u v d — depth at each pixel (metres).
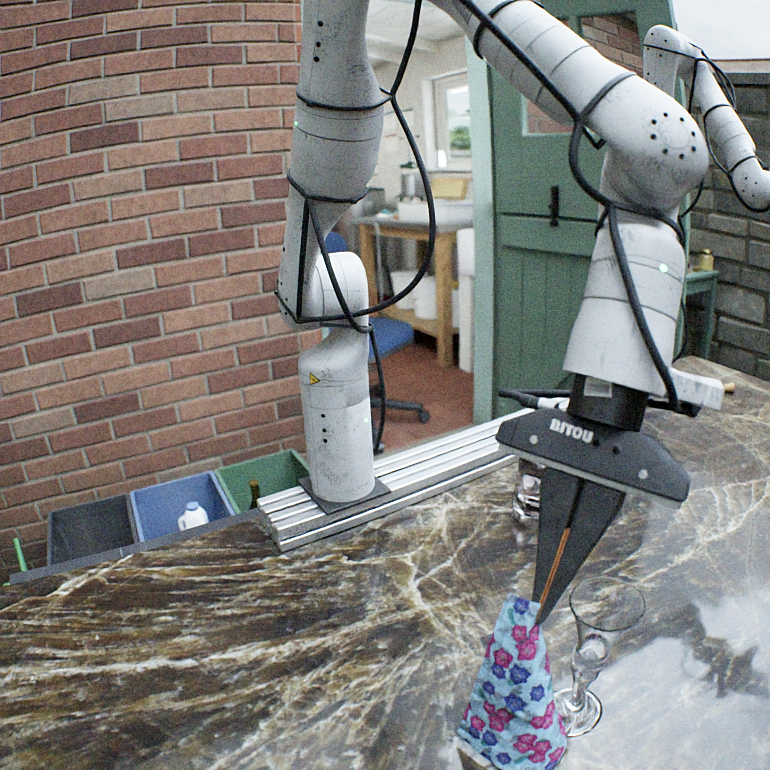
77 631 0.540
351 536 0.737
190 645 0.541
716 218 2.249
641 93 0.307
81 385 1.510
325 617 0.589
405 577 0.650
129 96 1.339
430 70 3.666
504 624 0.370
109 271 1.470
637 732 0.383
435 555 0.687
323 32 0.414
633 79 0.313
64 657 0.494
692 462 0.837
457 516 0.767
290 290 0.629
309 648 0.543
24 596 0.584
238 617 0.588
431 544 0.710
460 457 0.861
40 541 1.550
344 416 0.696
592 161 1.684
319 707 0.464
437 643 0.542
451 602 0.602
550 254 1.960
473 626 0.561
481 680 0.387
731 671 0.418
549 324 2.050
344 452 0.713
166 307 1.583
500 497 0.804
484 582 0.630
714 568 0.582
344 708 0.463
